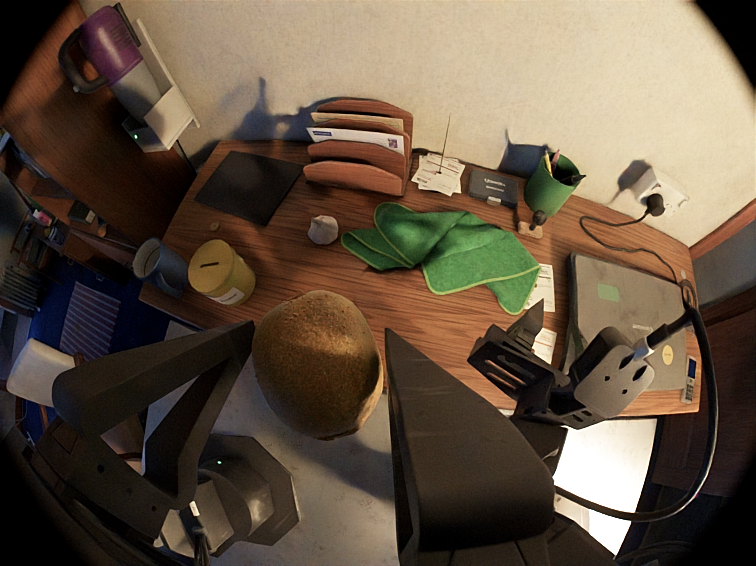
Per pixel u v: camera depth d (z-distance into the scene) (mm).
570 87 297
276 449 356
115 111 374
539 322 228
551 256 442
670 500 671
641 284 378
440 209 480
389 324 412
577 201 484
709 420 56
